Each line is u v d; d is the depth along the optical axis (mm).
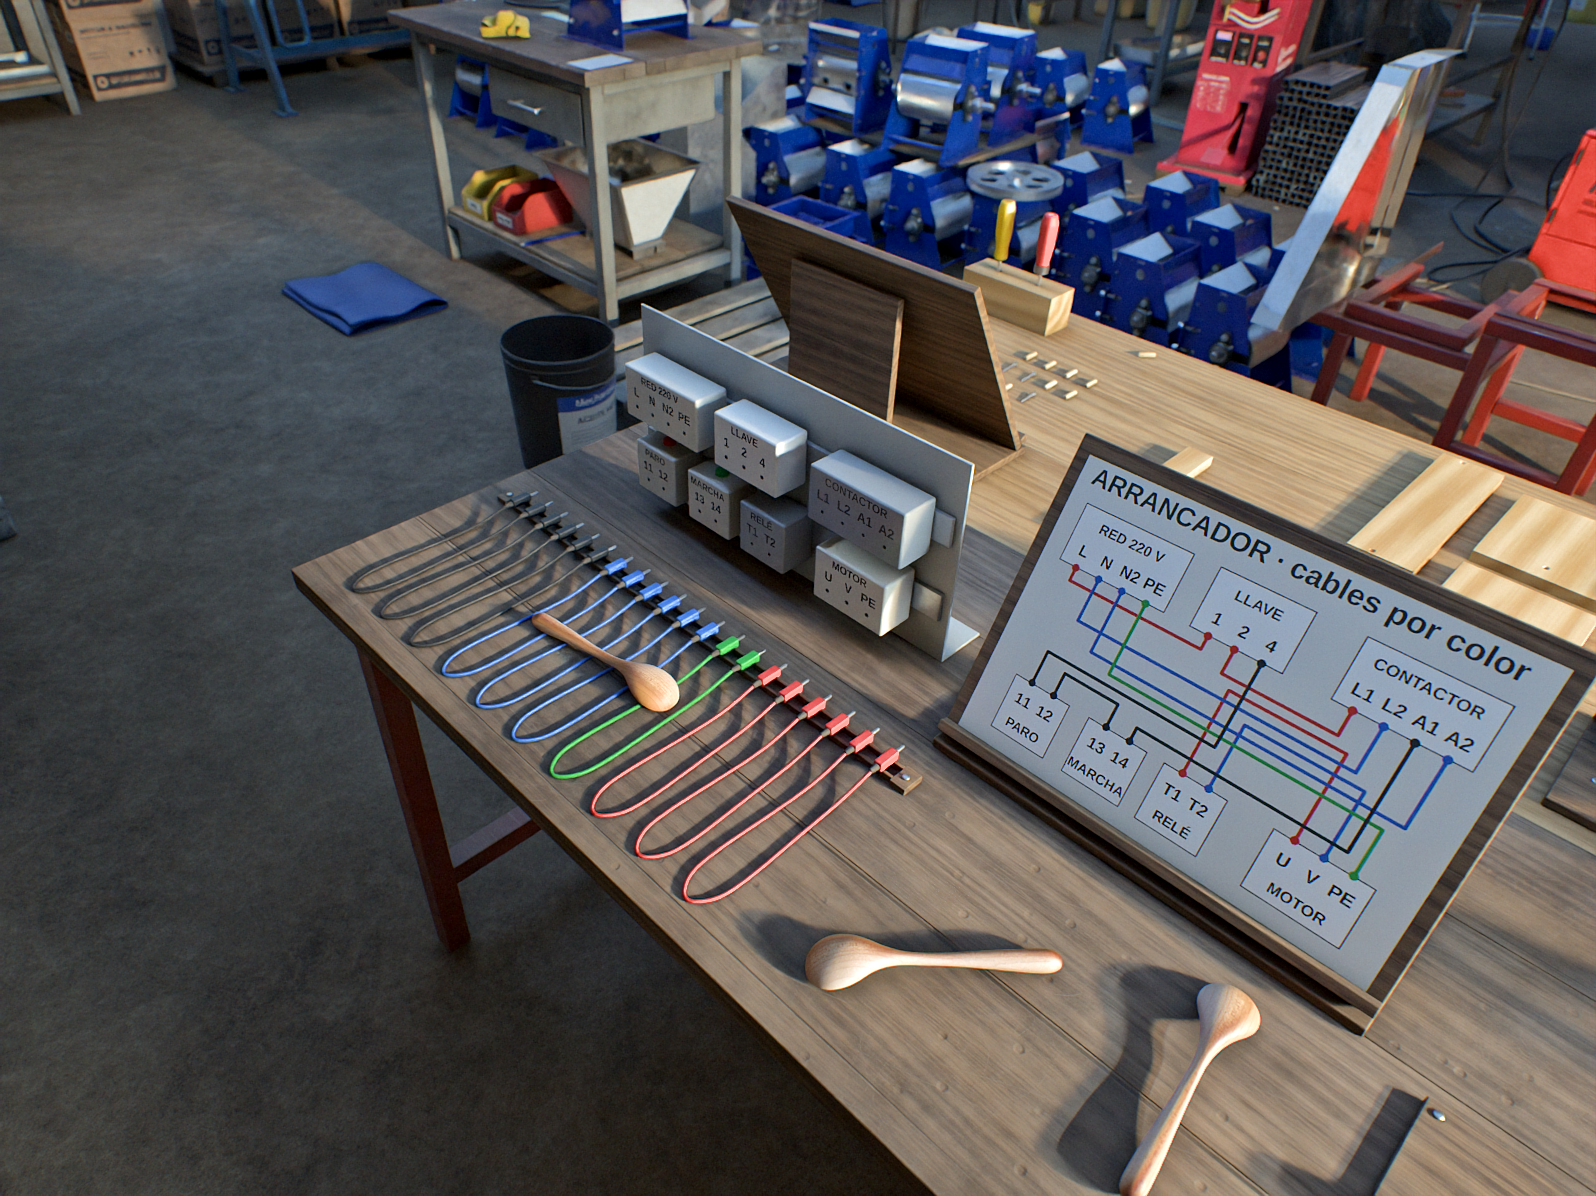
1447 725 858
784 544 1265
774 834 1035
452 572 1340
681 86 3438
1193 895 958
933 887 992
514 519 1416
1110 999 907
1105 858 1014
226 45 5845
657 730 1140
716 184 4317
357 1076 1640
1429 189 5188
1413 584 875
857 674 1216
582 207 3714
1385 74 2814
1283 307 2936
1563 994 922
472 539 1401
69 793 2058
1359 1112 837
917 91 4012
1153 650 999
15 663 2337
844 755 1100
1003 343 1904
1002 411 1515
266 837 1988
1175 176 4078
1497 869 1025
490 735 1128
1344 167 2862
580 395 2806
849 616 1230
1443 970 937
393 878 1925
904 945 943
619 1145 1570
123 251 4165
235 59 6148
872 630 1211
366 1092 1622
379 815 2036
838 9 8326
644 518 1448
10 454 2998
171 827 2001
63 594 2525
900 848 1026
